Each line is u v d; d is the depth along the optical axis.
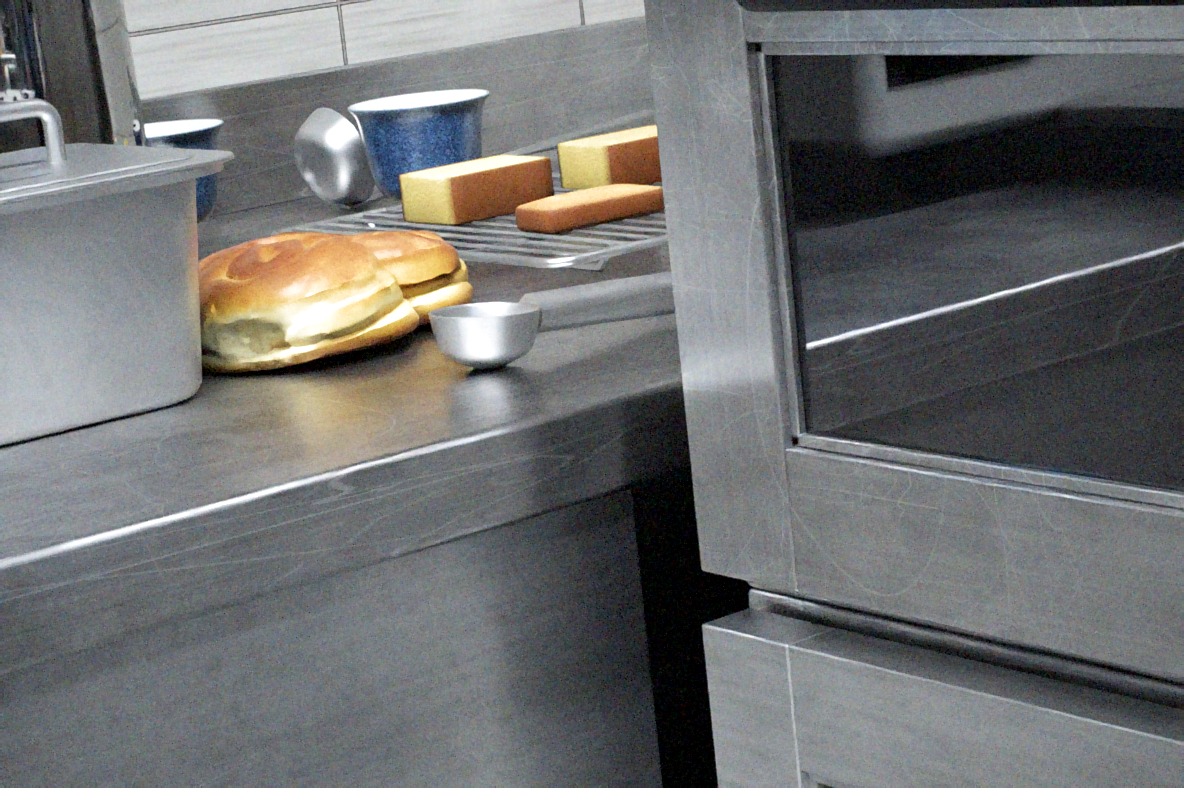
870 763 1.026
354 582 1.067
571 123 1.947
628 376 1.142
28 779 0.989
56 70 1.426
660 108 1.035
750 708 1.074
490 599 1.108
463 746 1.107
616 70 1.967
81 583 0.969
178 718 1.025
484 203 1.508
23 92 1.421
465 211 1.501
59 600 0.964
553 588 1.127
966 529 0.954
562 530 1.127
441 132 1.644
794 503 1.022
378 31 1.859
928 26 0.918
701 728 1.890
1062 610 0.926
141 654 1.013
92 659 1.001
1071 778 0.945
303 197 1.819
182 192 1.164
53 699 0.992
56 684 0.993
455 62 1.882
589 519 1.135
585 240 1.402
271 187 1.802
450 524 1.064
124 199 1.146
